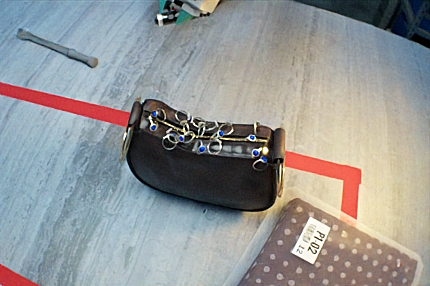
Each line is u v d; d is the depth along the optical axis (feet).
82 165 1.880
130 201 1.787
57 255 1.569
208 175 1.520
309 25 2.793
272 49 2.553
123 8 2.742
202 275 1.598
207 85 2.286
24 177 1.794
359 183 1.952
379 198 1.903
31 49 2.406
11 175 1.790
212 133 1.468
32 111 2.064
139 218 1.739
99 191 1.801
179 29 2.606
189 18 1.847
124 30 2.566
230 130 1.468
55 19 2.635
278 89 2.319
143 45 2.473
